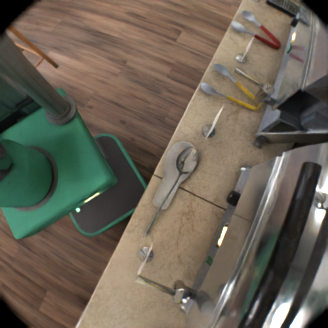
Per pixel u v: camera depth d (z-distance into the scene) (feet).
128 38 5.311
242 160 1.763
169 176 1.682
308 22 1.304
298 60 1.273
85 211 3.550
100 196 3.615
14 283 3.951
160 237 1.606
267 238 0.808
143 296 1.509
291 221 0.558
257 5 2.170
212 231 1.633
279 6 2.111
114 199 3.617
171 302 1.509
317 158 0.757
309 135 1.353
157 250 1.585
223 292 0.866
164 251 1.586
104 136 3.836
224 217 1.558
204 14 5.627
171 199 1.627
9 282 3.943
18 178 1.158
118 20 5.437
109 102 4.902
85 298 4.008
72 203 1.482
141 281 1.094
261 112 1.865
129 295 1.505
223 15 5.663
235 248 0.991
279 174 0.951
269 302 0.497
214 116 1.832
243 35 2.045
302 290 0.562
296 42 1.462
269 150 1.794
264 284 0.525
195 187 1.697
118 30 5.359
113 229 4.331
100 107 4.865
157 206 1.600
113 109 4.870
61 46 5.185
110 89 4.973
